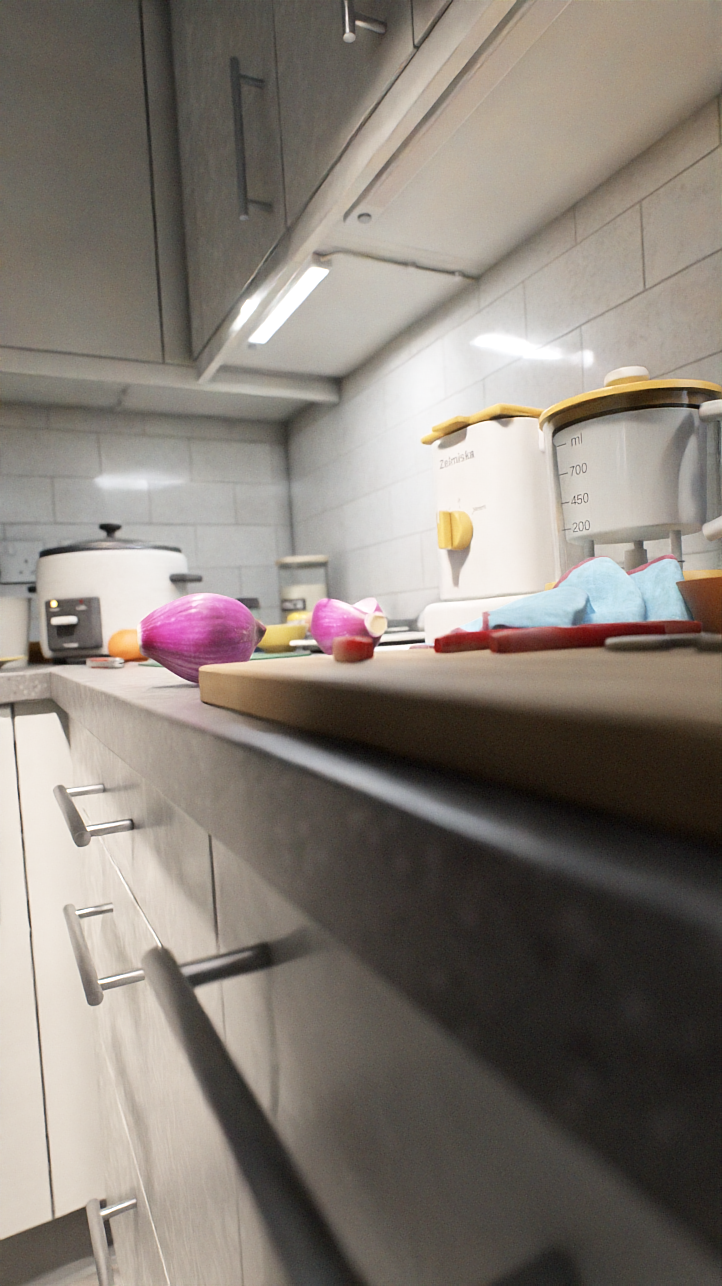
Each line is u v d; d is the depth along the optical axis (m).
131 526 1.608
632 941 0.086
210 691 0.339
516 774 0.136
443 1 0.592
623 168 0.823
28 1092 0.976
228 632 0.457
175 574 1.193
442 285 1.091
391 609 1.371
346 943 0.161
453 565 0.678
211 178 1.164
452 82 0.670
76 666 1.036
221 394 1.530
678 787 0.103
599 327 0.871
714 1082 0.077
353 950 0.158
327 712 0.215
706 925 0.077
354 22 0.655
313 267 0.980
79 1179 1.006
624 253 0.831
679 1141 0.082
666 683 0.146
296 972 0.249
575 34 0.631
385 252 0.984
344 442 1.496
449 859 0.121
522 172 0.823
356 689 0.196
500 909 0.109
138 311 1.310
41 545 1.515
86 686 0.580
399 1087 0.186
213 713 0.308
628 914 0.086
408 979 0.136
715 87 0.707
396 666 0.260
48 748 0.987
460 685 0.169
